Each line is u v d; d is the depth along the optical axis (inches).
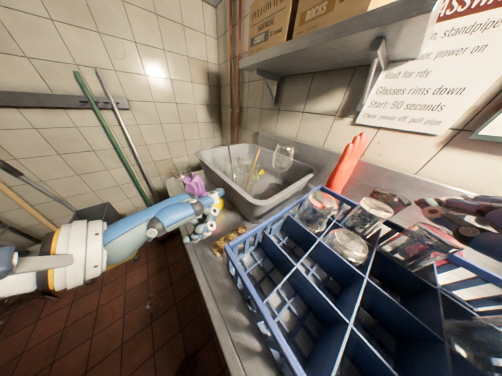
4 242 4.40
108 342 24.82
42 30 18.62
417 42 8.84
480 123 9.69
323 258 10.41
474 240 6.31
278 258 10.03
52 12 18.41
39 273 4.36
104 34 22.40
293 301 8.98
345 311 7.00
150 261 39.41
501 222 5.75
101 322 27.10
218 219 15.34
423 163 12.83
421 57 10.75
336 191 16.01
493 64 8.49
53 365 21.80
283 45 13.21
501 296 7.36
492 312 7.49
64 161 27.14
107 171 33.12
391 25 7.60
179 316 29.32
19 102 19.48
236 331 7.50
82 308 28.66
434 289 7.56
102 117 25.86
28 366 21.40
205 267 10.59
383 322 7.70
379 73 12.71
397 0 7.01
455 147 10.98
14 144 21.99
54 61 20.64
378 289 7.42
